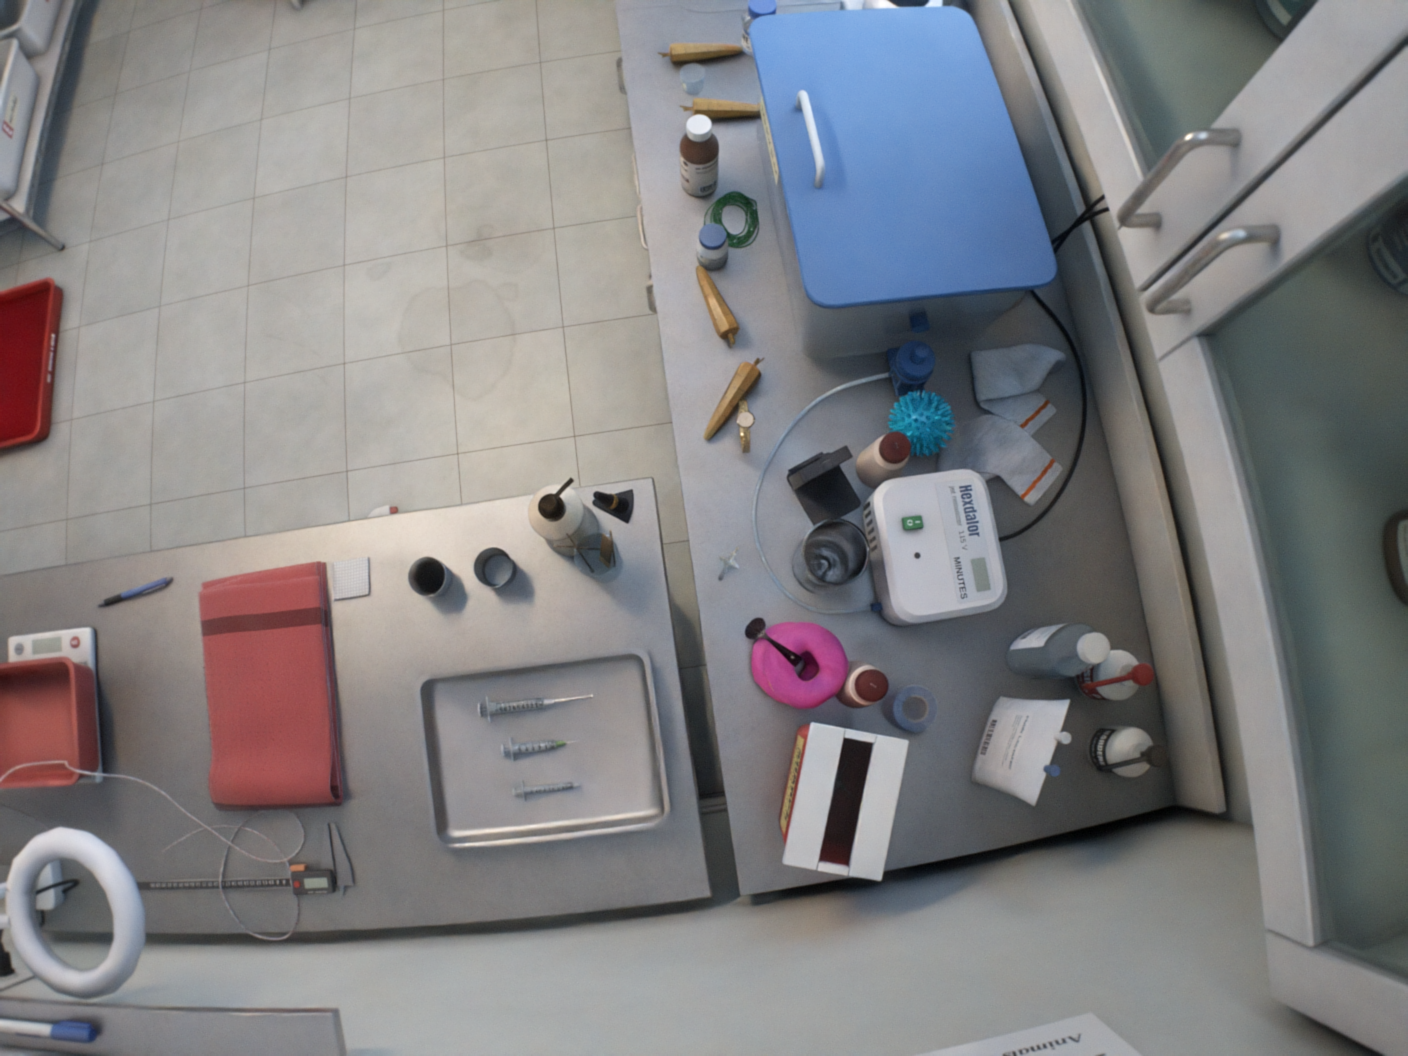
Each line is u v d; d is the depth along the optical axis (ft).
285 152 7.287
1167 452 3.284
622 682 3.405
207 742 3.344
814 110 3.119
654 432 6.704
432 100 7.387
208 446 6.678
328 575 3.501
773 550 3.499
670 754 3.359
